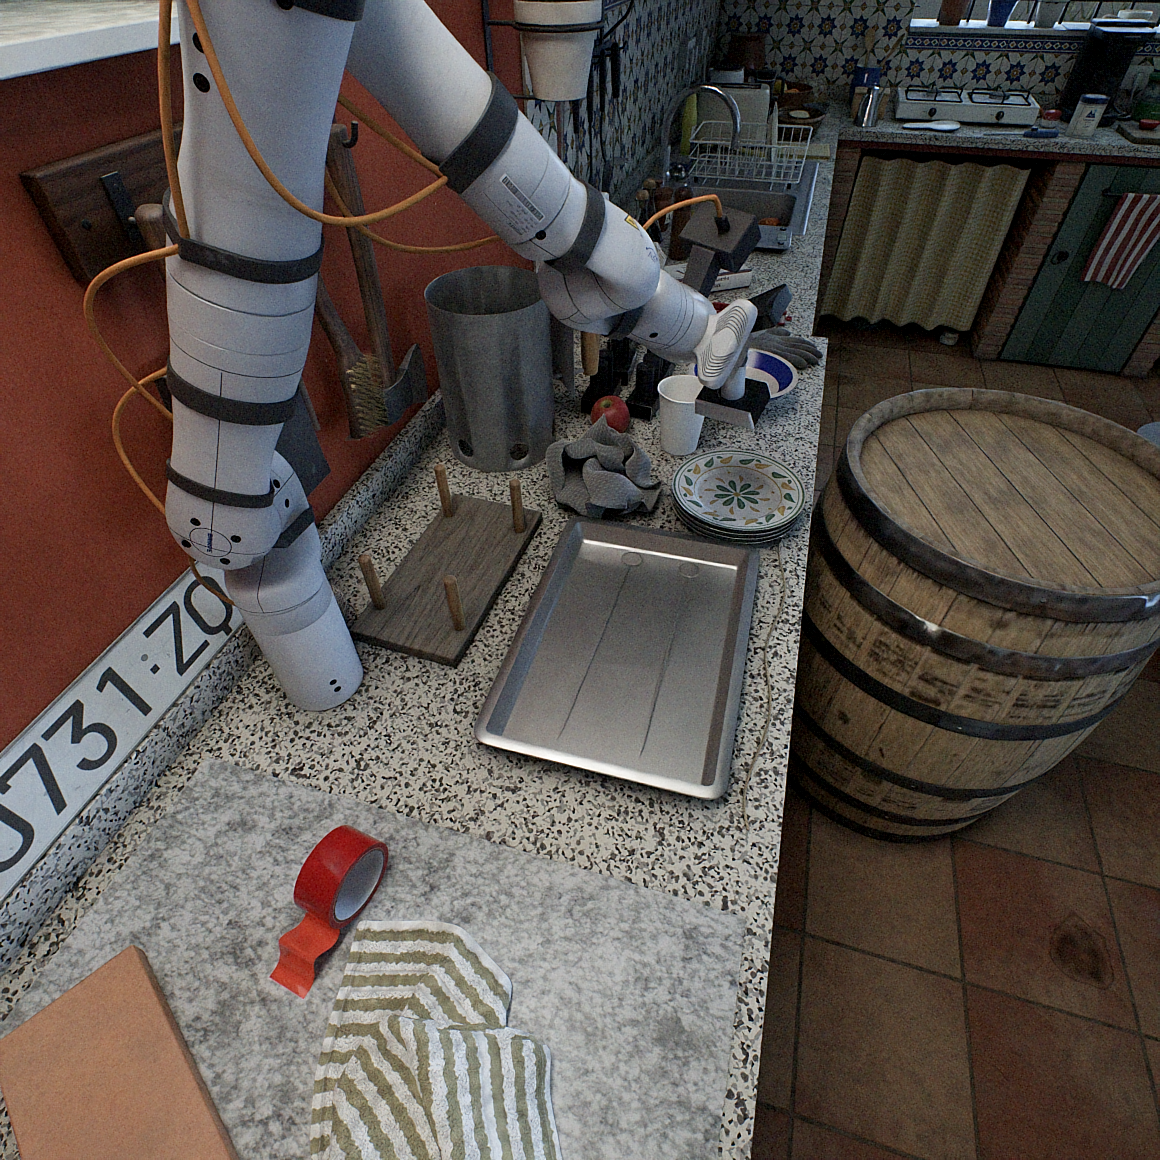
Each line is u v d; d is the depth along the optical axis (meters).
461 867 0.659
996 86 3.003
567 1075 0.542
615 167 1.981
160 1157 0.491
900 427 1.343
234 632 0.802
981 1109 1.248
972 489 1.200
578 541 0.989
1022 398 1.361
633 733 0.765
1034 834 1.612
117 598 0.657
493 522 1.000
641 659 0.840
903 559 1.097
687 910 0.630
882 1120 1.238
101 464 0.612
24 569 0.565
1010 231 3.098
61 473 0.578
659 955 0.603
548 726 0.773
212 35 0.326
